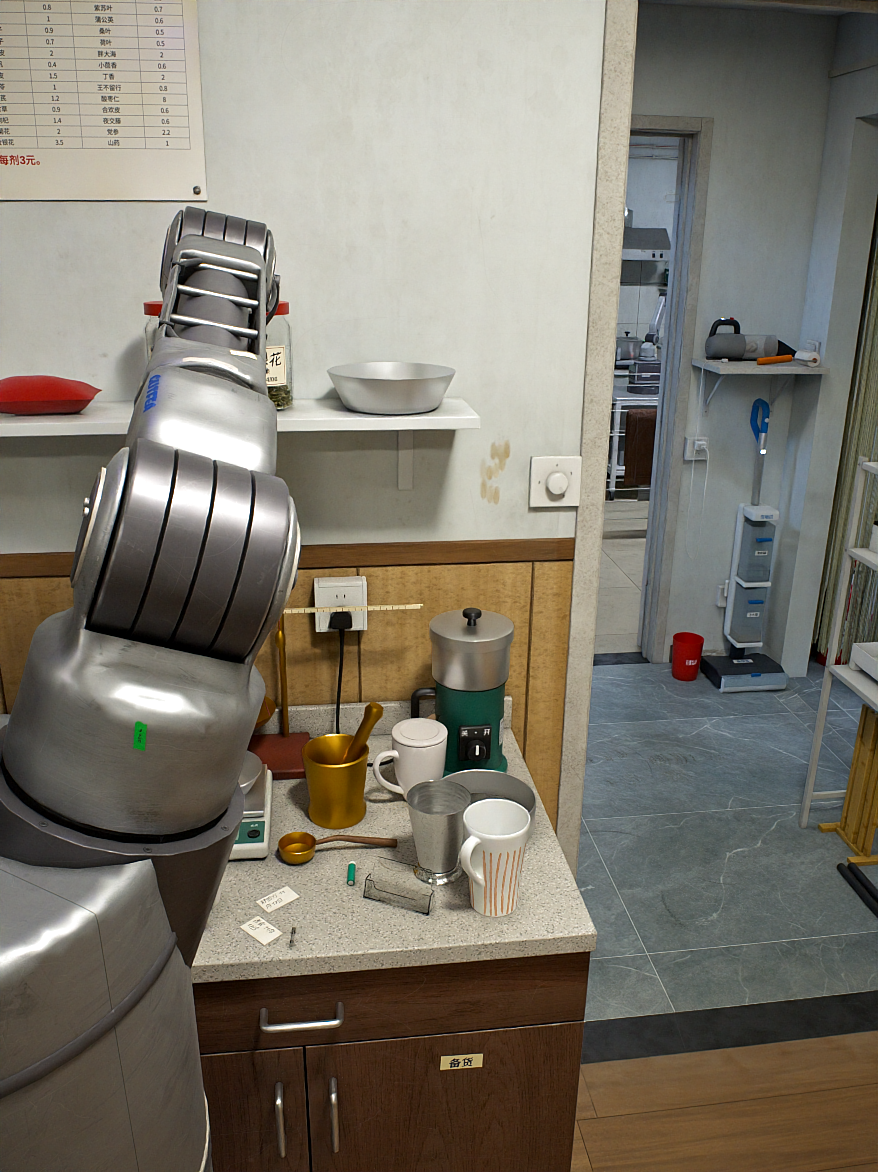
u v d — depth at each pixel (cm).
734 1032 215.7
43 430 130.2
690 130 334.6
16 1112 55.6
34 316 141.7
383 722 169.9
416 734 147.2
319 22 133.4
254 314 95.2
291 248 143.3
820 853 280.4
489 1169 136.9
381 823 145.1
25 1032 54.6
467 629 149.7
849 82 324.2
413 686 170.3
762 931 248.2
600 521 163.6
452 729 152.6
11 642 157.9
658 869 272.9
